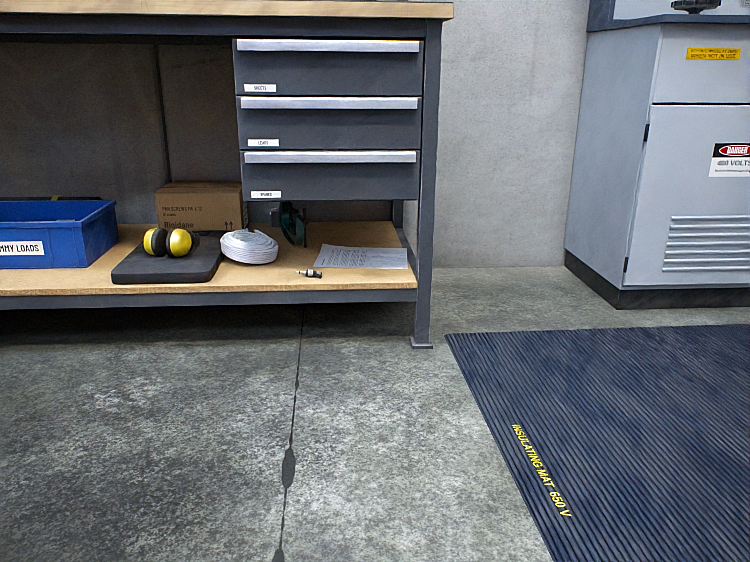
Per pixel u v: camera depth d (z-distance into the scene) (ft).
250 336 5.848
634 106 6.021
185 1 4.416
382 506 3.589
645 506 3.576
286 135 4.895
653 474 3.860
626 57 6.164
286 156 4.868
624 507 3.567
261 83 4.745
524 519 3.494
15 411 4.549
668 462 3.980
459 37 6.975
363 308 6.551
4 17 4.463
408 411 4.587
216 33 4.605
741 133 5.860
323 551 3.252
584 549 3.252
